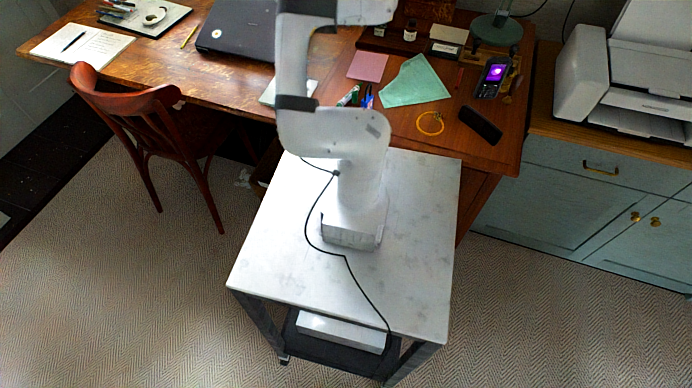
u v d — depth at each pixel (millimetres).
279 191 791
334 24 513
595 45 1021
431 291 658
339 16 505
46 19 1997
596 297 1485
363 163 546
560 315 1448
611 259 1417
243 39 1239
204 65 1251
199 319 1474
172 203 1798
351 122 510
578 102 986
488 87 964
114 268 1609
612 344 1383
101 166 1944
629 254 1357
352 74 1072
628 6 1018
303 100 510
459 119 960
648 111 939
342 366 1174
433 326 623
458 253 1610
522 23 1207
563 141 1062
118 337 1441
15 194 1860
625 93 931
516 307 1470
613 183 1122
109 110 1105
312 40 1319
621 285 1511
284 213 759
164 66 1254
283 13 489
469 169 945
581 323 1429
